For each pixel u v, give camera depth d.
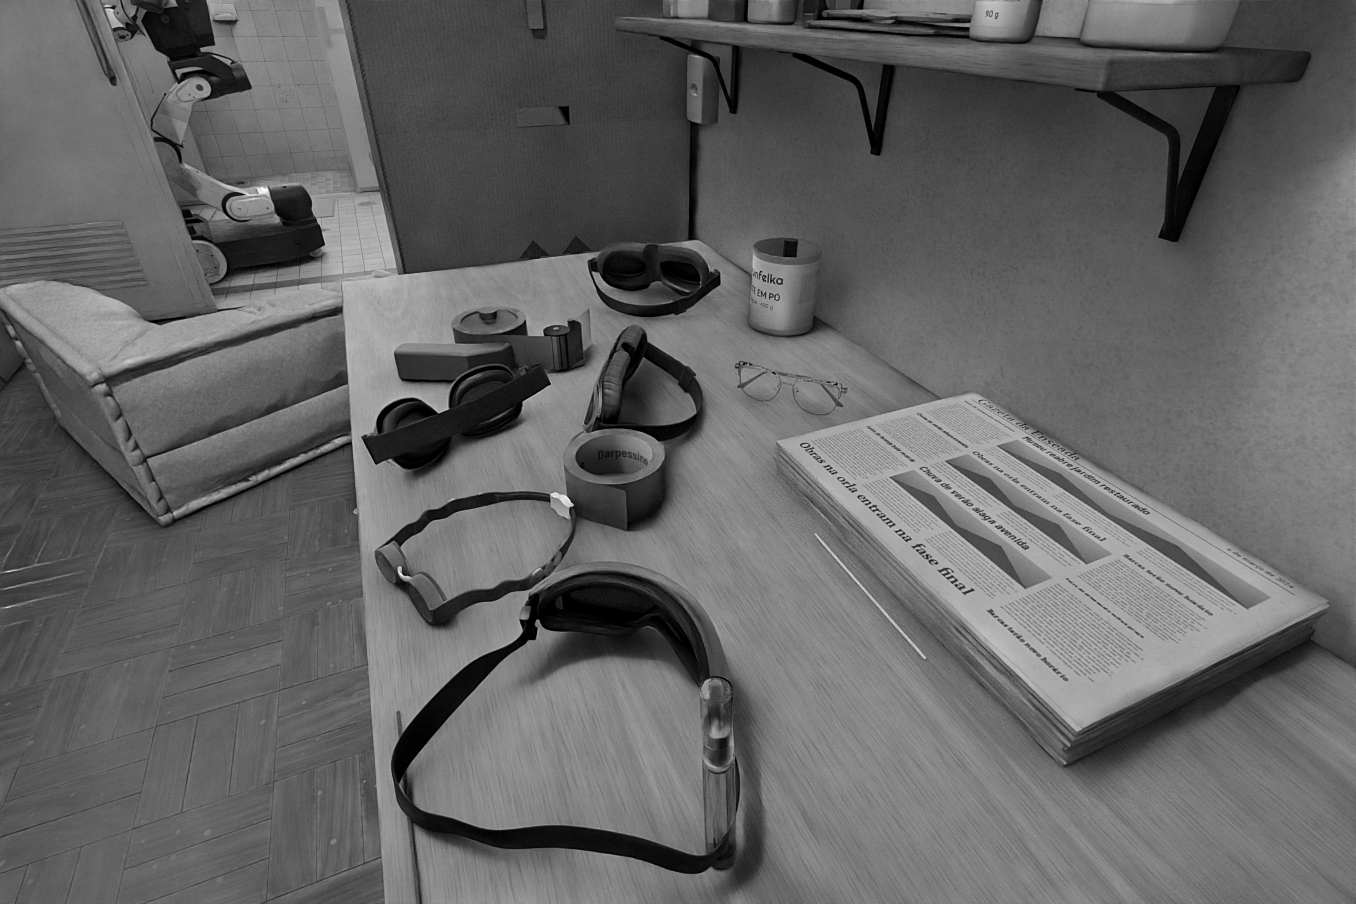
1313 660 0.539
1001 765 0.462
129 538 1.761
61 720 1.319
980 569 0.563
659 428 0.760
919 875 0.404
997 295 0.819
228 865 1.104
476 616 0.568
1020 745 0.475
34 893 1.066
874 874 0.404
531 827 0.396
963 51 0.533
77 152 2.545
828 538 0.655
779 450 0.725
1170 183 0.584
